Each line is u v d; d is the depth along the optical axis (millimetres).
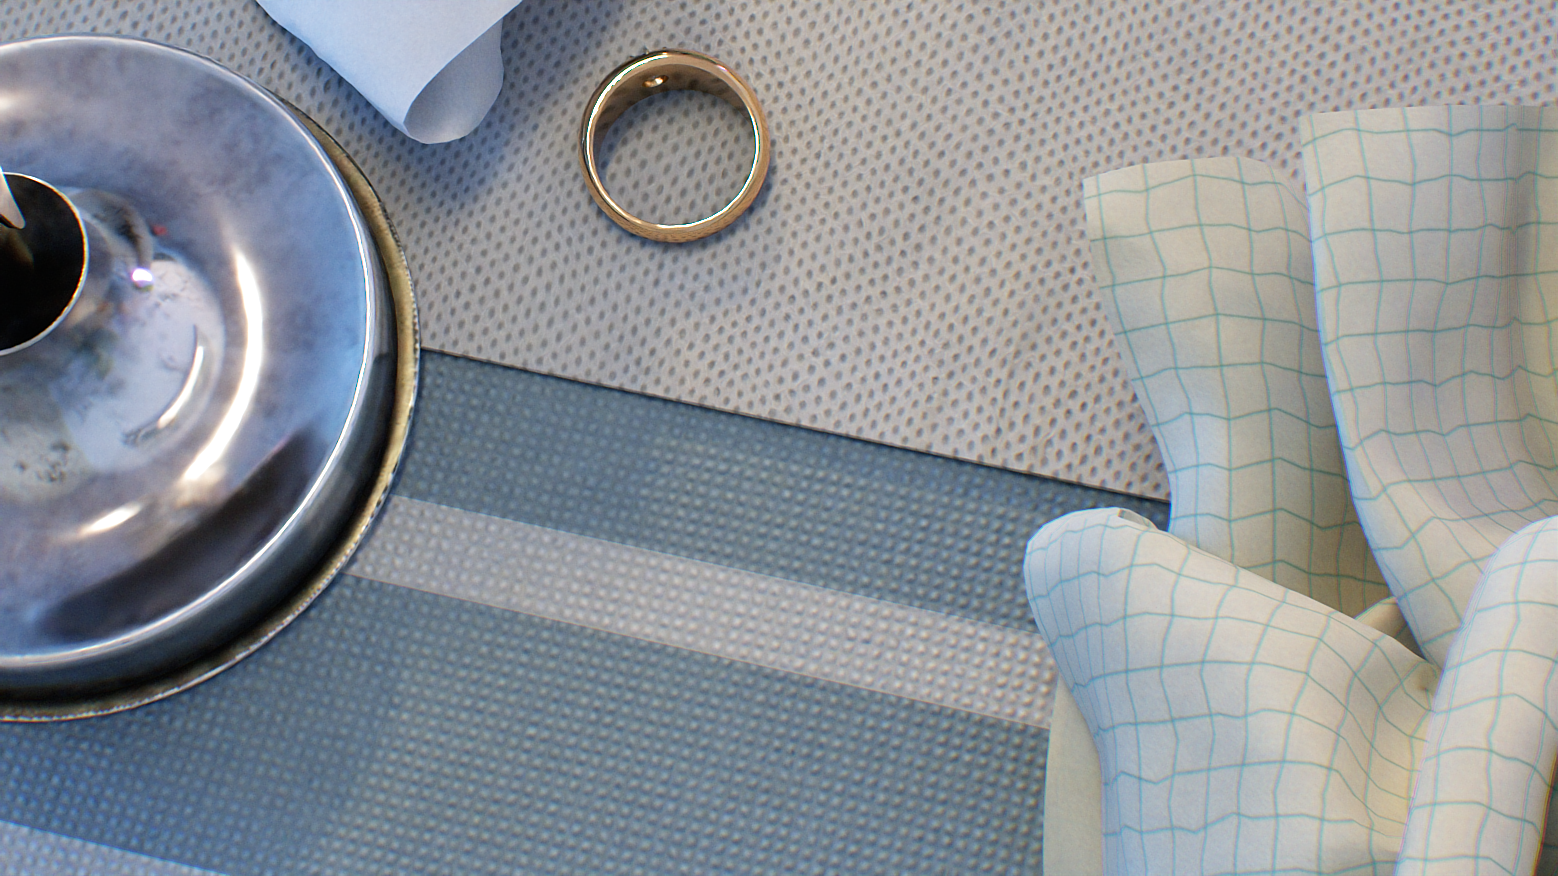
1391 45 481
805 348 476
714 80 486
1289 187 455
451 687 466
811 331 477
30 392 468
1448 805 378
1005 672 458
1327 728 399
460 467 477
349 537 474
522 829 458
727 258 482
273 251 480
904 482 469
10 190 463
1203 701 407
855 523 468
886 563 465
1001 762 454
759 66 492
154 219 482
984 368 472
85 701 470
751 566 467
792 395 474
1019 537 464
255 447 471
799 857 452
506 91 495
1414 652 435
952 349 473
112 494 470
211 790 465
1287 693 401
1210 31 486
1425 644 423
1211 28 486
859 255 480
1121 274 445
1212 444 439
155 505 470
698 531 470
